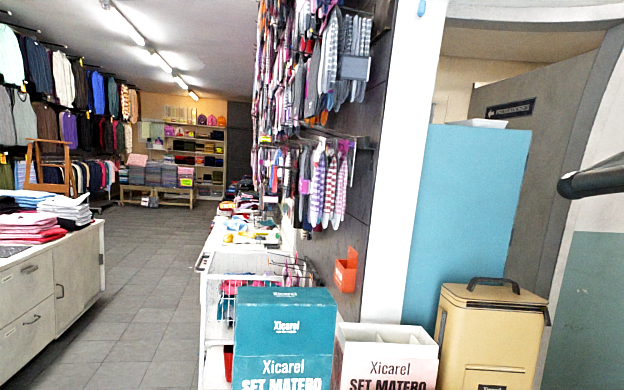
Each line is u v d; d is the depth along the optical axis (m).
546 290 2.296
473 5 1.877
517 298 0.994
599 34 4.253
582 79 2.196
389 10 0.969
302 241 2.284
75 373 2.464
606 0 1.964
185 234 6.471
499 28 2.003
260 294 0.951
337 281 1.231
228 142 11.227
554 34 4.158
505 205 1.124
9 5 4.874
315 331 0.931
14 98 5.218
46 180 5.892
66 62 6.213
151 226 6.902
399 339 1.080
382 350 0.962
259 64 3.342
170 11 4.124
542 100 2.438
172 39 5.164
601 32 4.204
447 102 5.083
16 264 2.224
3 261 2.163
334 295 1.430
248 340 0.908
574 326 2.349
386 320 1.130
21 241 2.497
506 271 2.659
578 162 2.137
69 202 3.005
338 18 1.035
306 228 1.586
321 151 1.075
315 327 0.929
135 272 4.400
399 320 1.135
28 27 5.614
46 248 2.504
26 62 5.350
